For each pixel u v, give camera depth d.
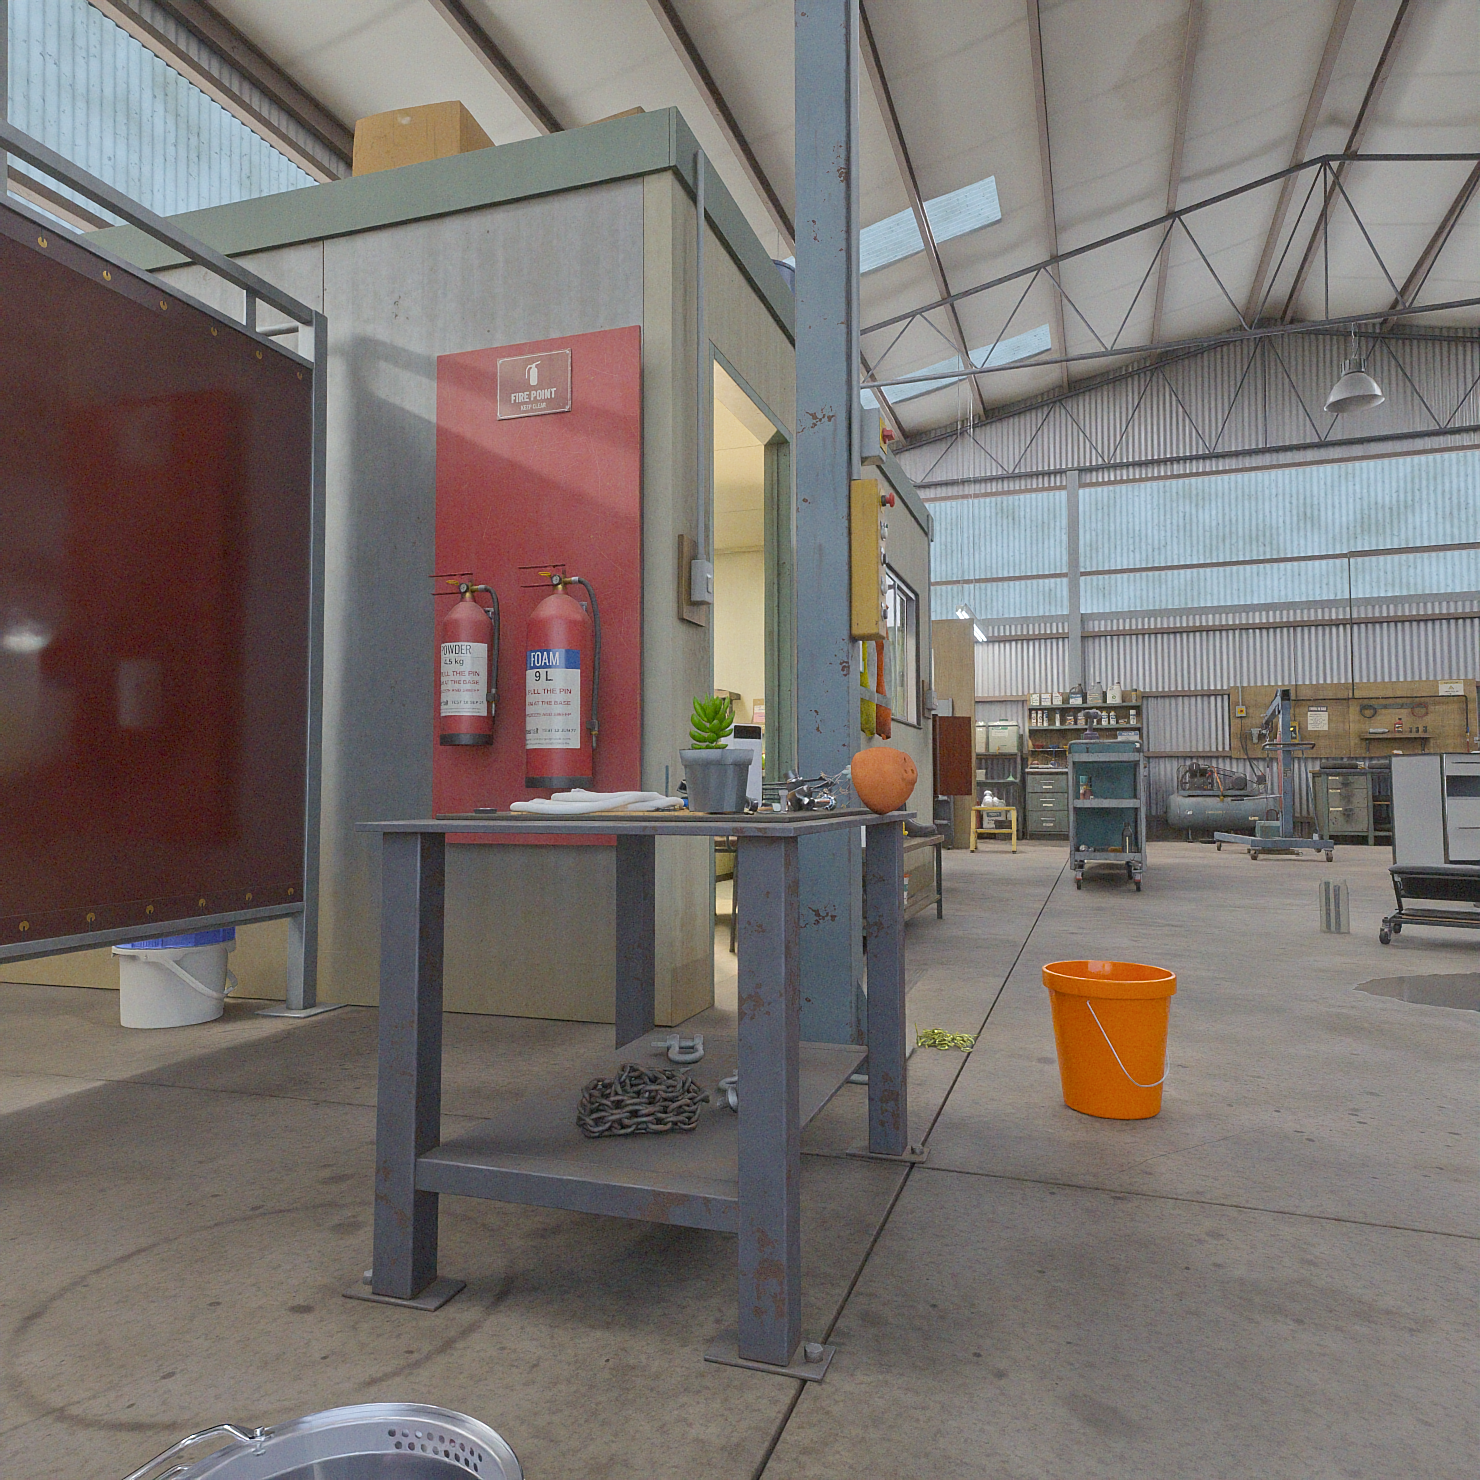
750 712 7.837
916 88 8.085
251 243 3.505
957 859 9.875
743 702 7.859
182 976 2.965
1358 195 10.749
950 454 14.892
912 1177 1.807
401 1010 1.398
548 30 6.839
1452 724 12.690
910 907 4.804
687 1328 1.309
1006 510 14.619
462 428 3.150
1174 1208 1.684
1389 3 8.310
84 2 5.536
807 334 2.609
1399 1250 1.546
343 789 3.309
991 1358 1.243
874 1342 1.276
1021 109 8.603
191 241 2.853
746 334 3.665
